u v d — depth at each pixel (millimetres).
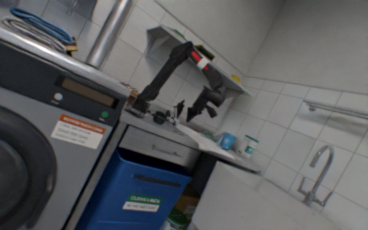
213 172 995
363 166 1011
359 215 953
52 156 623
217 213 893
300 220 1021
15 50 510
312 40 1514
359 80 1175
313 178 1159
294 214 1053
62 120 618
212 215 911
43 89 565
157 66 1453
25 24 749
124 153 1421
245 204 802
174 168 1244
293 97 1452
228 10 1617
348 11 1385
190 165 1055
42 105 580
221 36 1657
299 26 1656
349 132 1111
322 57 1403
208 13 1536
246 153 1419
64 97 597
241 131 1699
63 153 648
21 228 650
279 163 1346
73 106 617
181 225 1254
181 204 1471
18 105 551
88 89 623
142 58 1382
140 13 1288
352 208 982
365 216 937
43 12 1047
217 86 925
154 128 877
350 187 1018
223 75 1477
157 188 992
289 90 1498
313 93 1350
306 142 1265
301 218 1022
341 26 1382
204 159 1906
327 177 1109
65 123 624
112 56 1282
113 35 1155
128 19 1264
